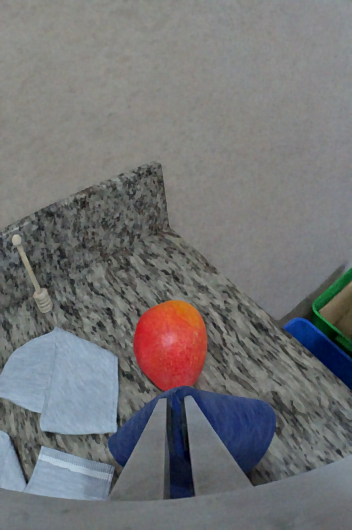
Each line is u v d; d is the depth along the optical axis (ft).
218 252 2.153
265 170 2.049
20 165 1.215
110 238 1.552
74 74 1.159
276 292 2.861
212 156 1.758
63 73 1.131
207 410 0.526
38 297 1.310
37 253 1.366
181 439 0.459
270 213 2.284
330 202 2.735
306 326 3.020
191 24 1.305
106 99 1.291
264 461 0.811
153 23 1.215
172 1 1.195
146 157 1.539
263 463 0.806
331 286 3.294
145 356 0.936
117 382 1.066
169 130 1.537
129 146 1.462
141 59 1.280
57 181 1.345
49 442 0.914
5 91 1.030
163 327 0.931
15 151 1.175
